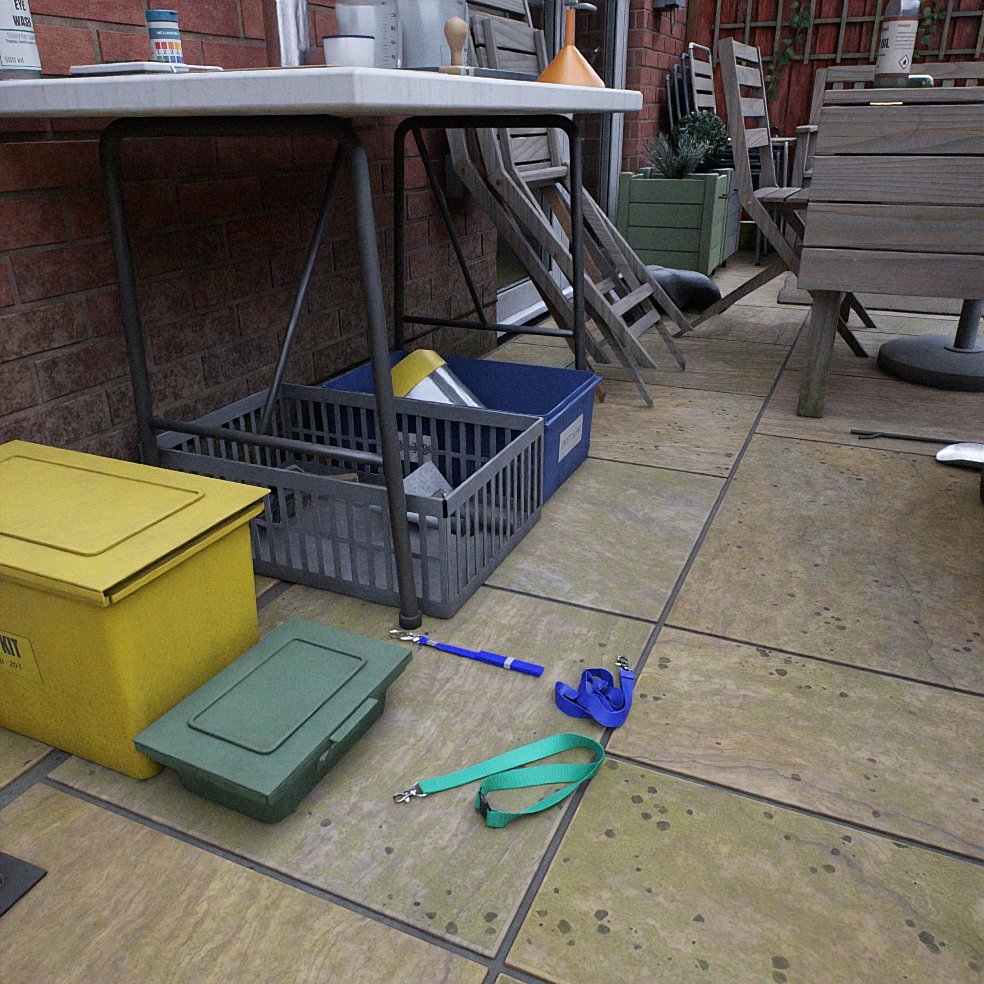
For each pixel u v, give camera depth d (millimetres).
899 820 893
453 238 1691
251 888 825
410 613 1231
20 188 1174
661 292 2441
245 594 1055
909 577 1364
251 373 1688
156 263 1417
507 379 1894
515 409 1911
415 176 2140
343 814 911
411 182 2127
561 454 1670
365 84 833
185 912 801
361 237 1030
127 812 923
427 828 892
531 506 1581
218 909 803
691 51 3980
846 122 1759
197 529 935
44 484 1054
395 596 1285
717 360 2585
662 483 1724
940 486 1696
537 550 1463
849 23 4112
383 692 1044
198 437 1526
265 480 1307
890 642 1197
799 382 2368
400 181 1851
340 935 776
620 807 915
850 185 1798
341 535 1512
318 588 1353
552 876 832
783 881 825
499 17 2156
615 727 1036
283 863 852
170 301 1459
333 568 1401
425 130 2151
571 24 1589
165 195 1412
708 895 811
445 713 1065
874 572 1380
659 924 782
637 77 3801
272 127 1024
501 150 2094
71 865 853
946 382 2286
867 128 1747
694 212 3441
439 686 1115
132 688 907
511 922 788
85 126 1254
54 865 853
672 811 910
